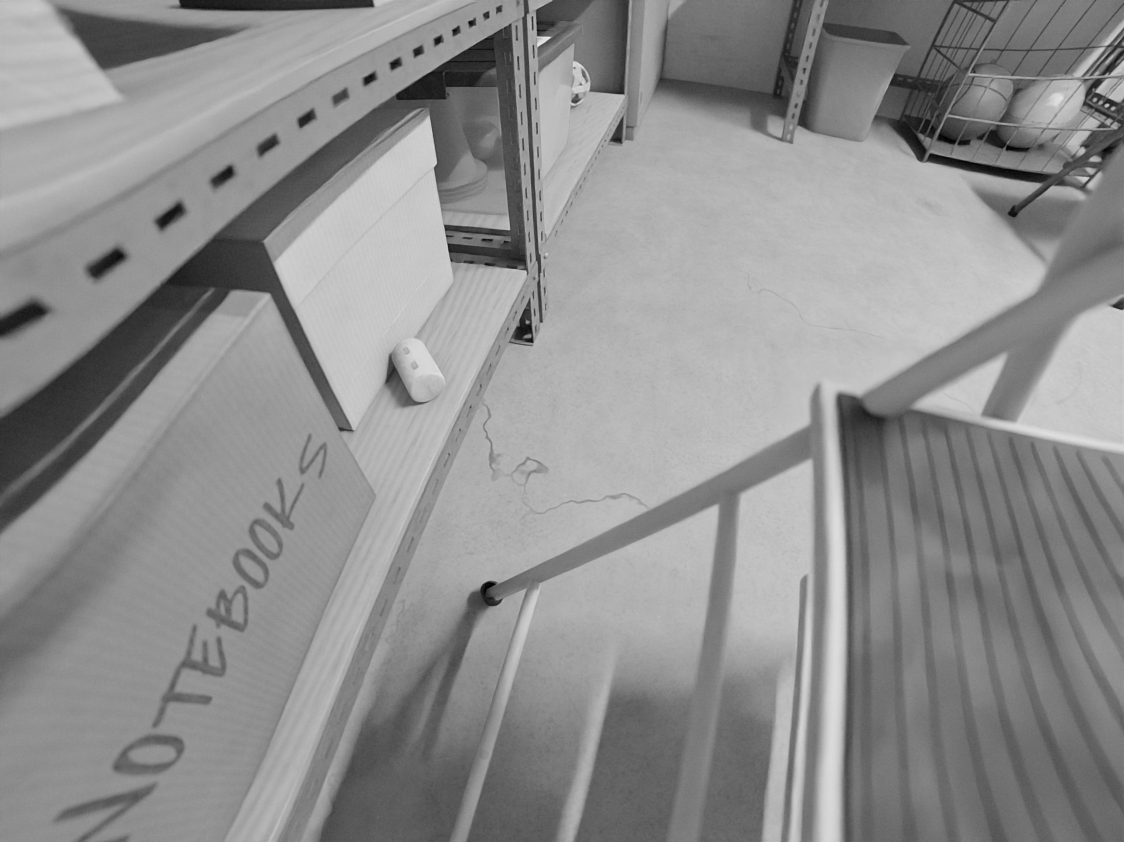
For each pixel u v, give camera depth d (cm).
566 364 90.6
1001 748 15.2
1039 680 16.5
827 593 19.6
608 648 61.6
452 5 39.0
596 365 90.5
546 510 73.4
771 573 67.2
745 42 177.7
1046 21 150.9
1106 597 18.4
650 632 62.8
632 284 104.5
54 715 22.2
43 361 16.3
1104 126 167.4
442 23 37.9
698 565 68.2
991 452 23.3
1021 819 14.1
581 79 118.7
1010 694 16.2
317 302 48.8
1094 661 16.9
